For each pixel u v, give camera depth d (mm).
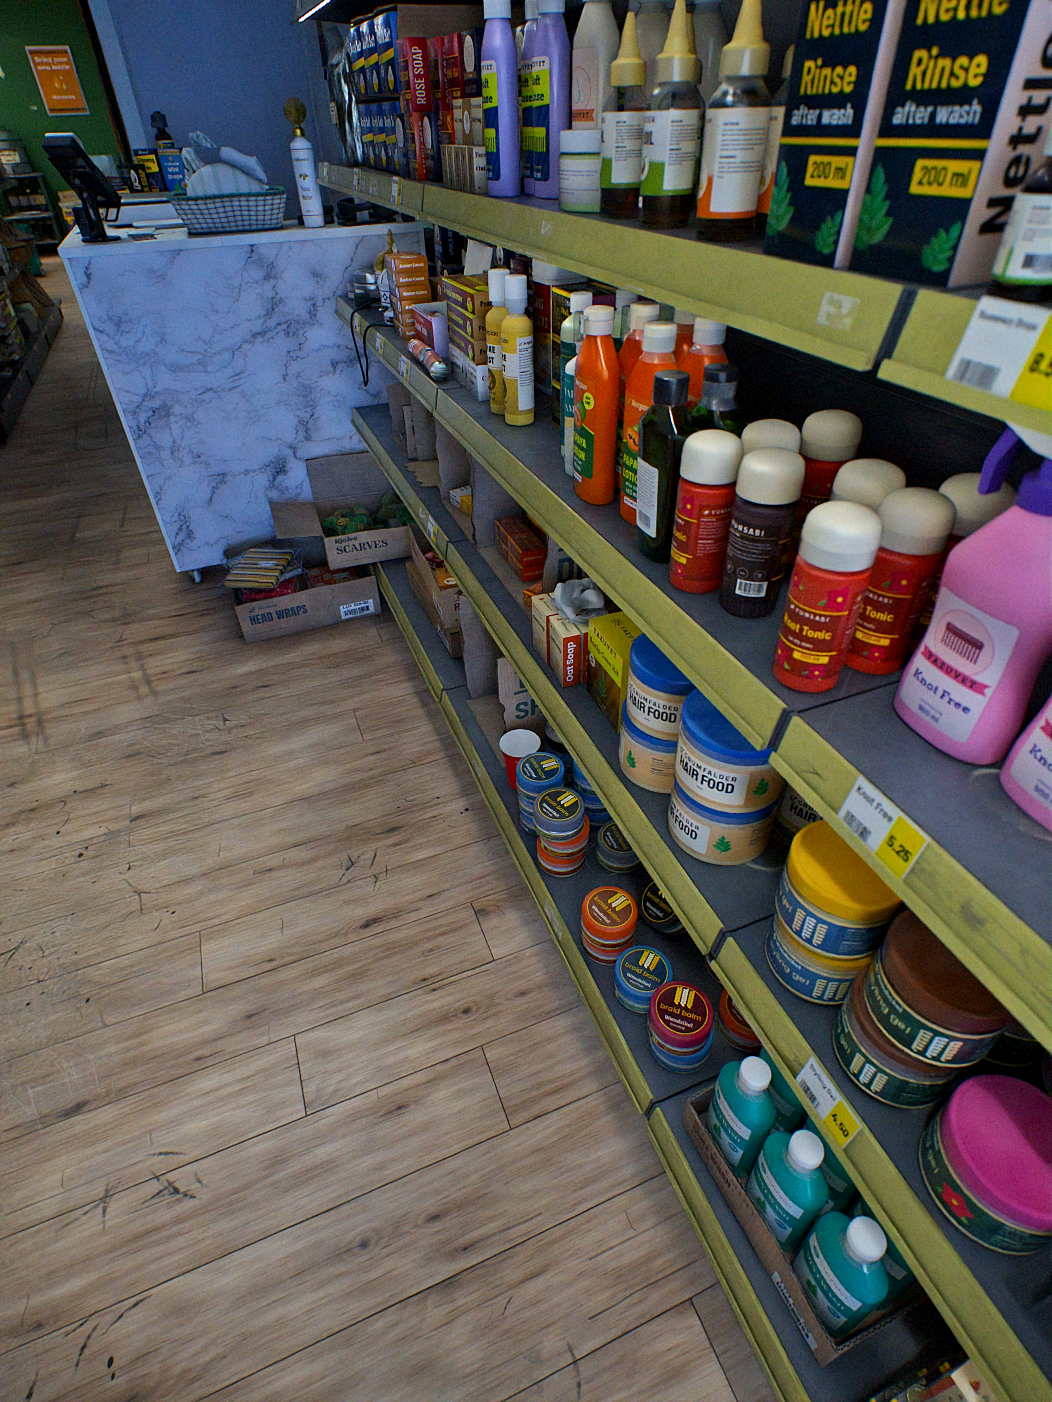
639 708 879
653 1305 929
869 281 425
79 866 1505
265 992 1276
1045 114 380
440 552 1539
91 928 1387
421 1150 1075
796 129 477
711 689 667
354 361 2179
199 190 1883
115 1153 1082
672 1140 954
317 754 1753
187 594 2368
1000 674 497
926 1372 729
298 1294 946
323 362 2149
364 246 2020
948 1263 554
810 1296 789
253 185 1915
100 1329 923
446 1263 968
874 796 514
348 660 2056
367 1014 1240
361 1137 1091
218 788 1672
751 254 509
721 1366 883
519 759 1389
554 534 927
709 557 713
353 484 2330
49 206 8631
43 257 8769
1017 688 499
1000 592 473
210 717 1873
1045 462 442
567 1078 1149
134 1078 1166
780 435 671
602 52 786
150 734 1827
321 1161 1067
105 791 1674
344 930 1370
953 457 829
